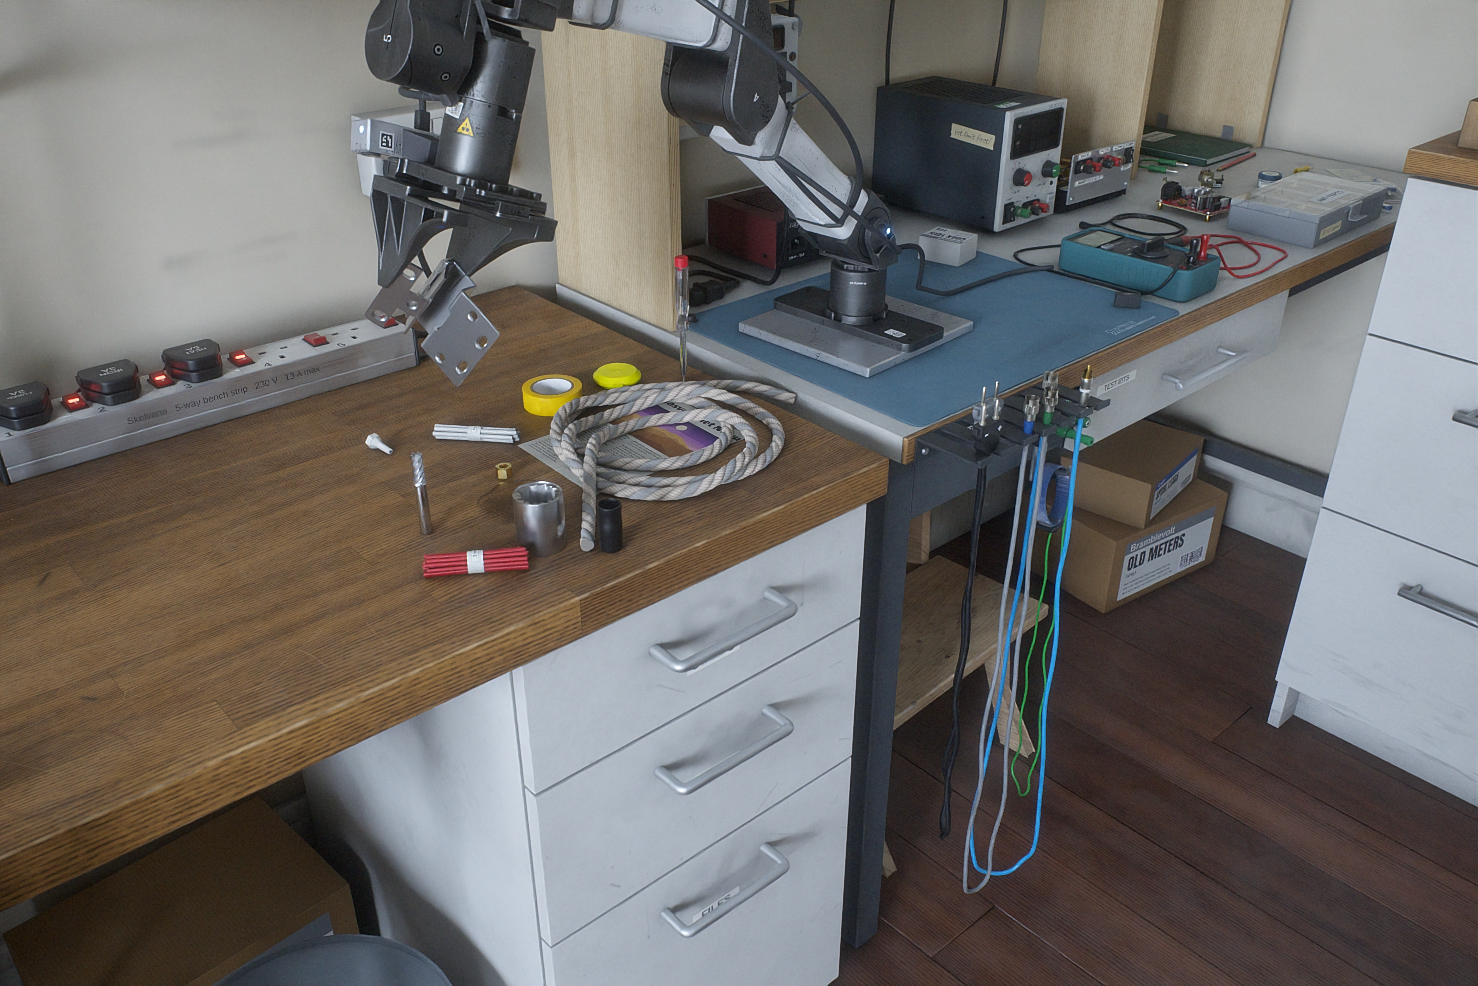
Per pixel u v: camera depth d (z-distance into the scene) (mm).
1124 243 1568
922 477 1261
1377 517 1680
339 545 998
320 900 1384
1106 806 1782
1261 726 1937
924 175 1765
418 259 1448
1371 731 1868
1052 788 1815
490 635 889
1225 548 2403
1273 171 1939
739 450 1144
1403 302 1564
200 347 1192
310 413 1216
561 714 974
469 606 921
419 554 985
